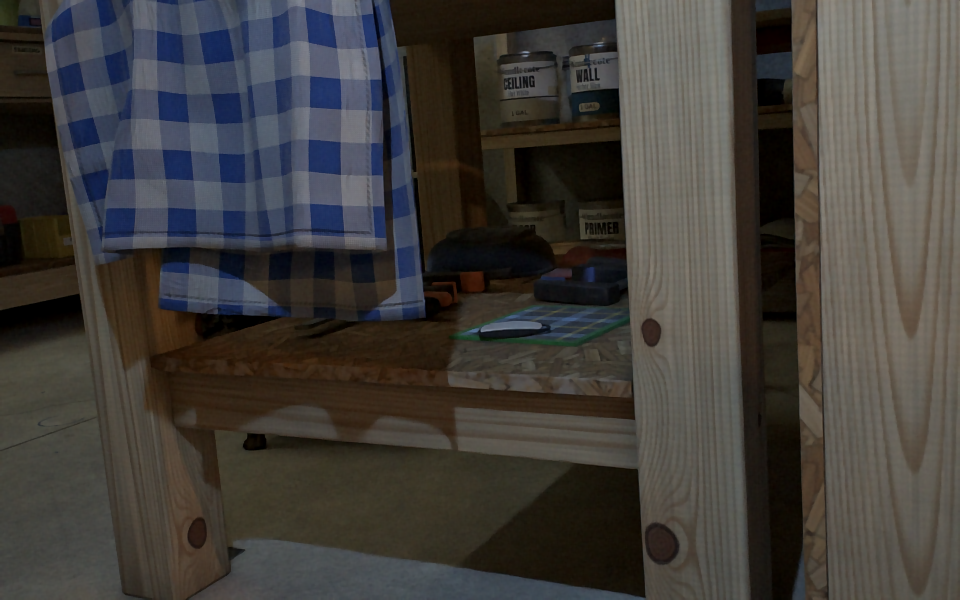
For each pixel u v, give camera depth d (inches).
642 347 30.99
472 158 66.62
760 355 32.20
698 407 30.51
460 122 65.08
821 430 26.15
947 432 24.74
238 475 60.04
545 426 34.27
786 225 94.47
